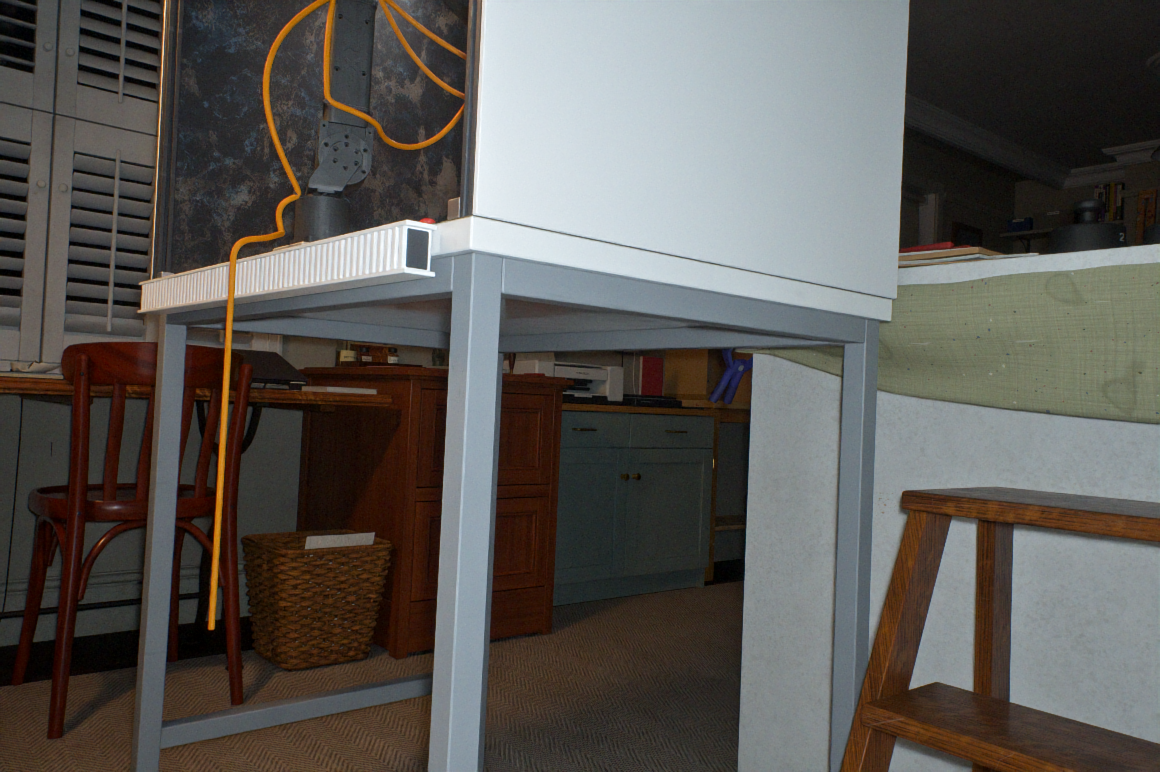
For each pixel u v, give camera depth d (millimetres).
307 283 912
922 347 1310
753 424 1683
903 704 954
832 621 1539
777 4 999
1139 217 4366
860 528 1140
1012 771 834
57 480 2639
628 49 857
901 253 1413
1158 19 3849
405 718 2067
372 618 2507
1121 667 1214
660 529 3557
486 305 776
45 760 1774
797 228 1026
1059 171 6036
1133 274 1088
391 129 1655
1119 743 874
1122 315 1104
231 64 1472
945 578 1396
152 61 2749
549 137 797
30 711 2032
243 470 2977
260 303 1105
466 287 772
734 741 2017
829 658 1540
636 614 3199
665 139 890
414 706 2149
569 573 3250
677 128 901
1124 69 4386
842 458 1160
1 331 2514
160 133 1401
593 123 830
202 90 1444
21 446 2582
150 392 1992
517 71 775
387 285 874
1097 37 4040
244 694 2189
